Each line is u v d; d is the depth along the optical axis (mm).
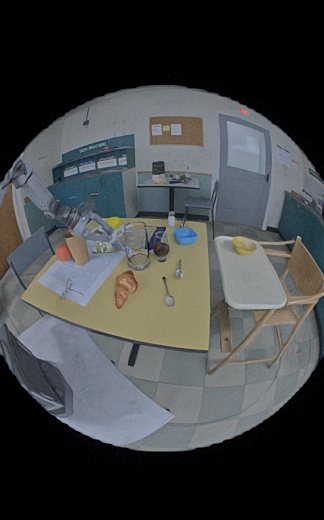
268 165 1815
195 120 1627
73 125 1705
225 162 2036
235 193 2336
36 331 427
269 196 2162
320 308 977
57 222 2652
